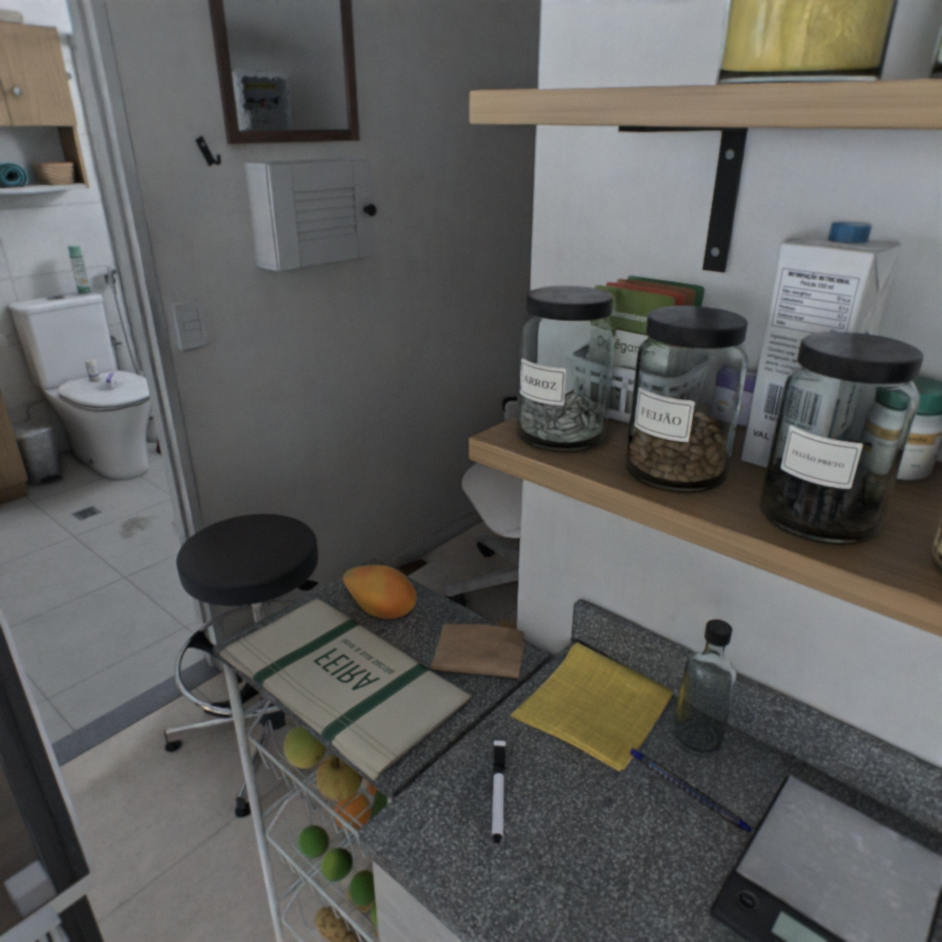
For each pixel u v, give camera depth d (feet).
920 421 1.960
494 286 8.933
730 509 1.875
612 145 2.505
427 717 3.089
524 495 3.360
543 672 3.203
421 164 7.446
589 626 3.265
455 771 2.717
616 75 2.414
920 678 2.416
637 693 3.064
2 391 11.264
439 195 7.769
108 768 6.323
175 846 5.650
